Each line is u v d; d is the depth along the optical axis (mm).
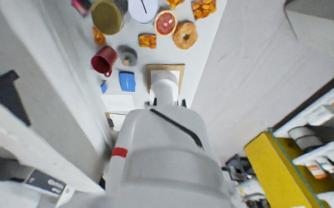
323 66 1250
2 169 195
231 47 1252
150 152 79
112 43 511
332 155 1266
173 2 380
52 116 492
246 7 1027
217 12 393
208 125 2160
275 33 1119
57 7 443
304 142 1564
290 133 1732
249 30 1132
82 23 475
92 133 813
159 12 415
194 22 420
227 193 72
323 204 1353
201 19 412
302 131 1621
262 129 2030
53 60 477
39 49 419
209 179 68
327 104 1377
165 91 474
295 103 1597
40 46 422
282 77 1388
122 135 346
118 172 277
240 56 1298
